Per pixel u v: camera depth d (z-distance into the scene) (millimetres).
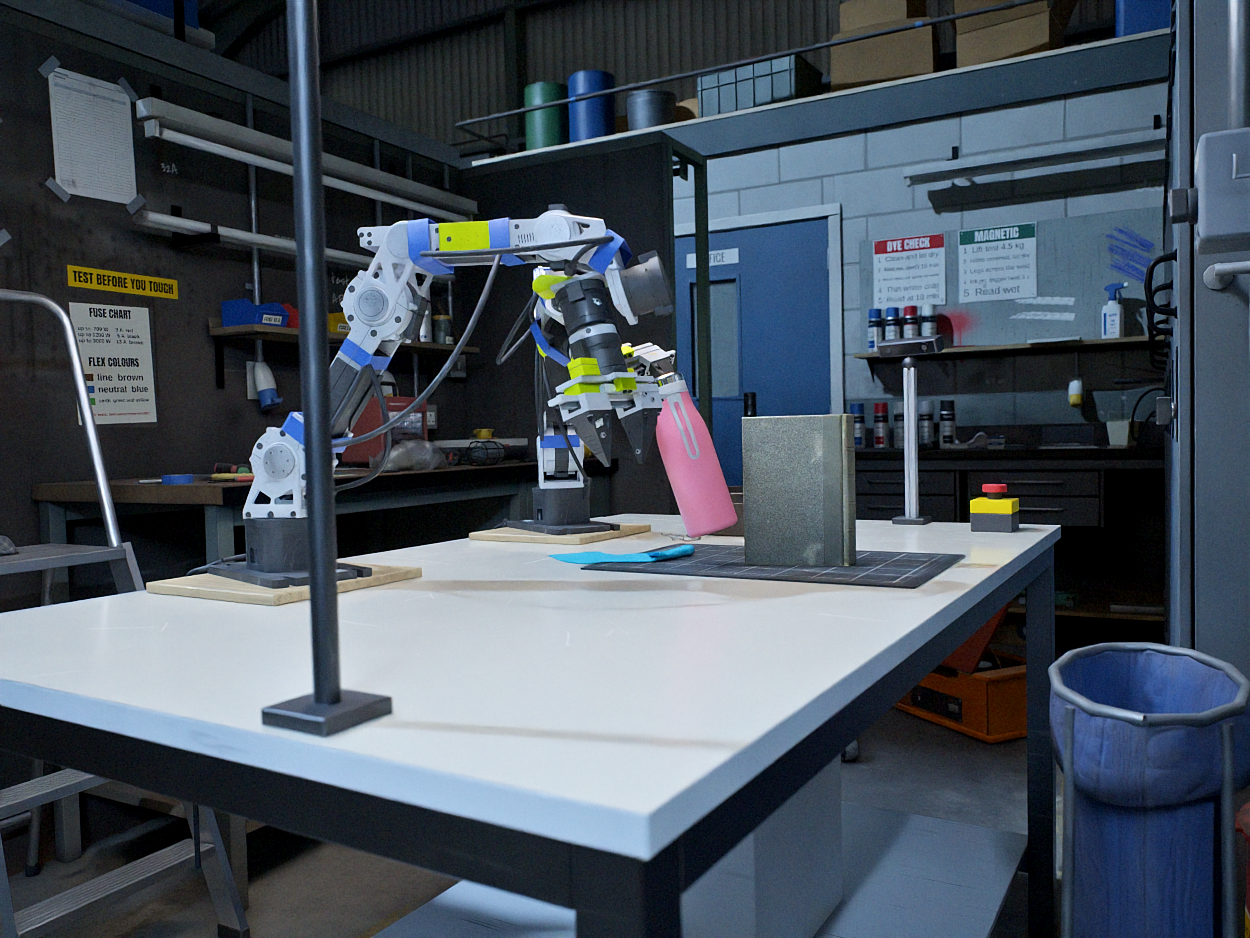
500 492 2846
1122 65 4210
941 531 1675
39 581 2286
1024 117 4428
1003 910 1963
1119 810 870
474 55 11100
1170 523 2260
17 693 764
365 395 1231
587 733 595
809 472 1271
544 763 543
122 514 2422
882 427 4431
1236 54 908
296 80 614
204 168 2687
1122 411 4088
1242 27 904
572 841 491
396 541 3215
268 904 2064
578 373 1093
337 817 594
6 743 795
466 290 3680
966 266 4530
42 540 2273
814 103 4862
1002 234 4449
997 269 4466
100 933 1959
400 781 551
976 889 1568
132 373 2492
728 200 5132
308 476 624
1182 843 858
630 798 488
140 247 2517
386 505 2423
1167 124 2261
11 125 2233
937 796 2573
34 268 2278
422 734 601
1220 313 1463
